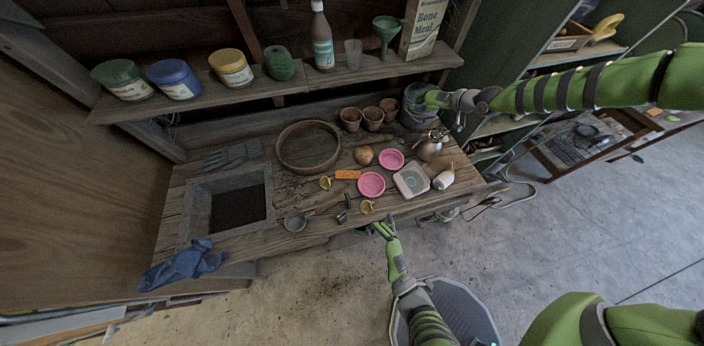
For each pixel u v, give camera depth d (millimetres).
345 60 715
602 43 725
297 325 1242
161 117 830
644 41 900
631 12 695
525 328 1273
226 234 700
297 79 645
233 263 655
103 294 570
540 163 1990
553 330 437
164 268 620
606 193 1829
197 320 1238
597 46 711
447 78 984
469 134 935
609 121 2219
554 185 1857
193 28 589
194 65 708
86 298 532
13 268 430
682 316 357
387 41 646
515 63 656
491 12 690
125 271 640
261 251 676
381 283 1380
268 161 874
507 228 1621
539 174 1918
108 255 606
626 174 1953
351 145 910
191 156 875
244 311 1271
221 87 610
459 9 708
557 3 518
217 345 1179
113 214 648
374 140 922
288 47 751
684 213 1747
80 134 614
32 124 515
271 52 575
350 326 1248
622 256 1533
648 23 668
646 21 671
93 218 592
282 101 848
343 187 818
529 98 394
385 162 882
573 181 1888
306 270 1408
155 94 583
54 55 491
